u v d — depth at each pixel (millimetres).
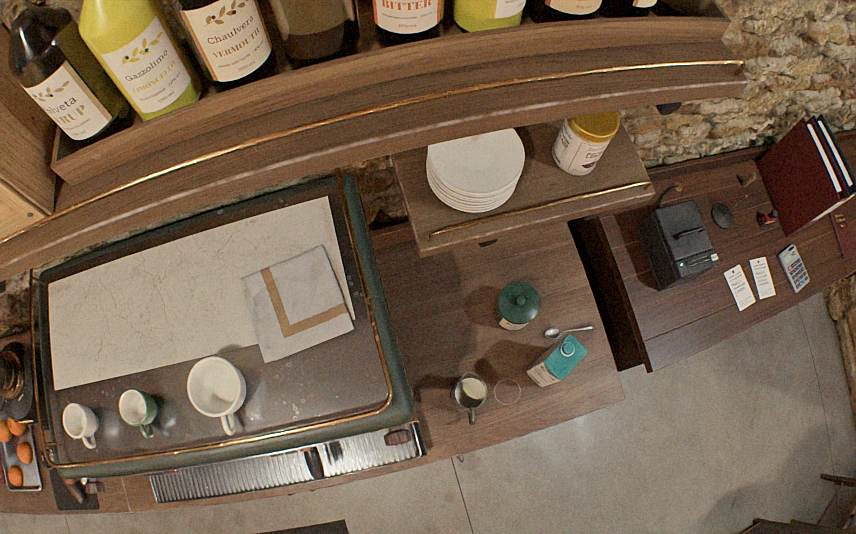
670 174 1360
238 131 458
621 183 821
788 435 1961
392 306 1266
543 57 487
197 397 682
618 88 477
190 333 756
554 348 1060
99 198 404
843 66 979
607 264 1364
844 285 2000
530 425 1174
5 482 1048
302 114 463
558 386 1204
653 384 2074
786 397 2026
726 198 1372
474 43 448
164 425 710
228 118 449
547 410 1185
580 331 1246
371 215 1215
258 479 1064
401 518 1907
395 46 434
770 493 1870
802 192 1205
